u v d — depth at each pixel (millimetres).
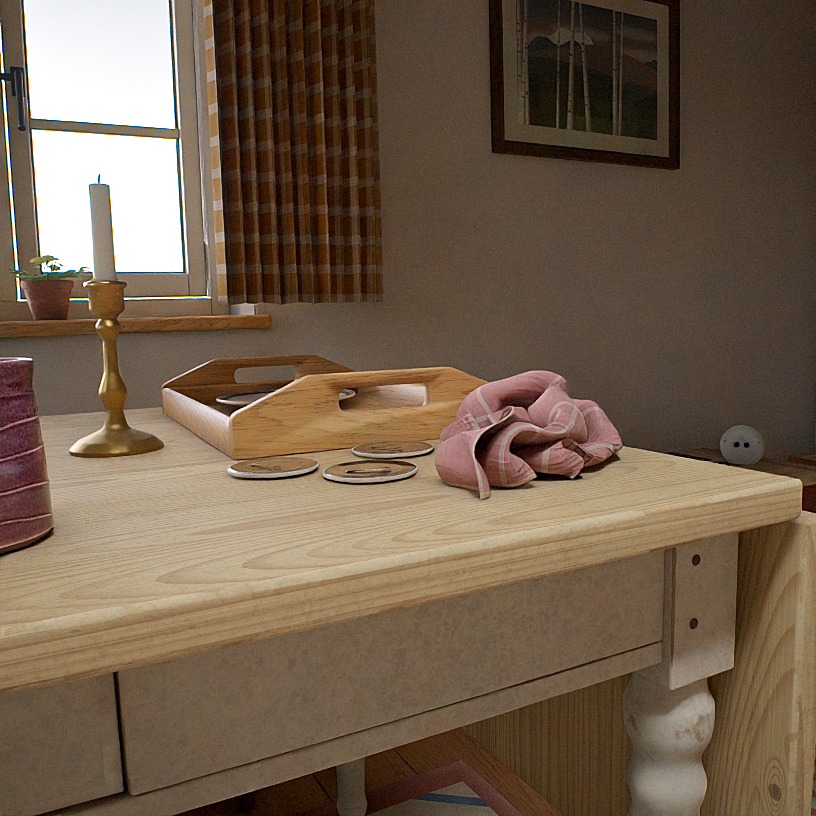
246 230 1507
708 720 586
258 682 417
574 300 2013
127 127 1677
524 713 886
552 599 509
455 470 537
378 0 1680
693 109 2153
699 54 2145
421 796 1393
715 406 2304
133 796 392
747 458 1972
